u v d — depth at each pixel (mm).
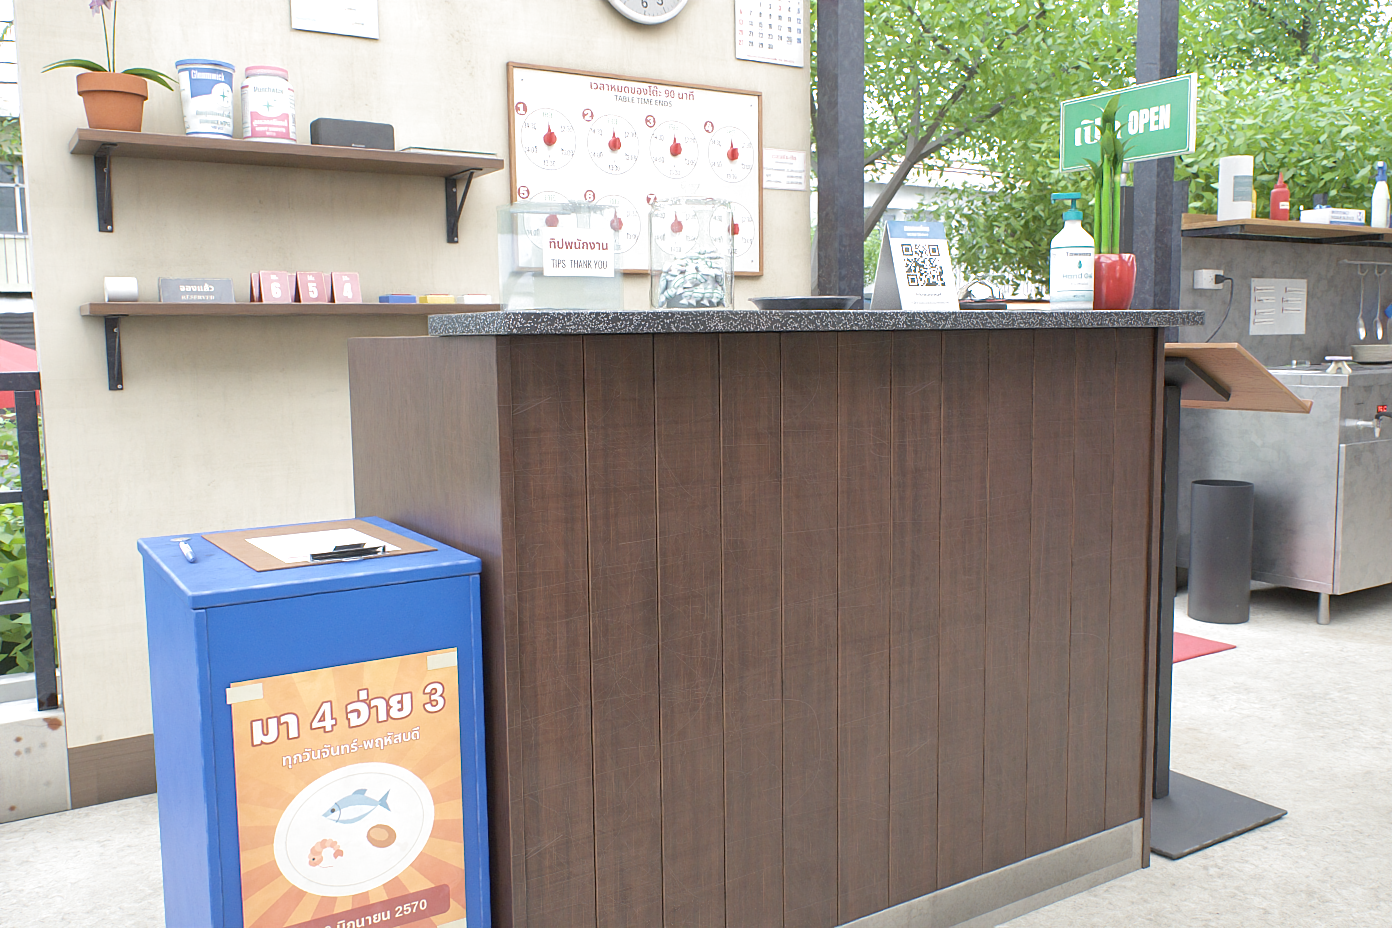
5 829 2461
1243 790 2579
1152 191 4157
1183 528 4390
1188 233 4280
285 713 1363
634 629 1576
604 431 1528
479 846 1510
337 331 2782
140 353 2559
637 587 1574
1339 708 3124
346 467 2820
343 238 2772
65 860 2309
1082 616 2068
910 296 1788
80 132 2289
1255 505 4139
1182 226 4288
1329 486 3910
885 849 1857
